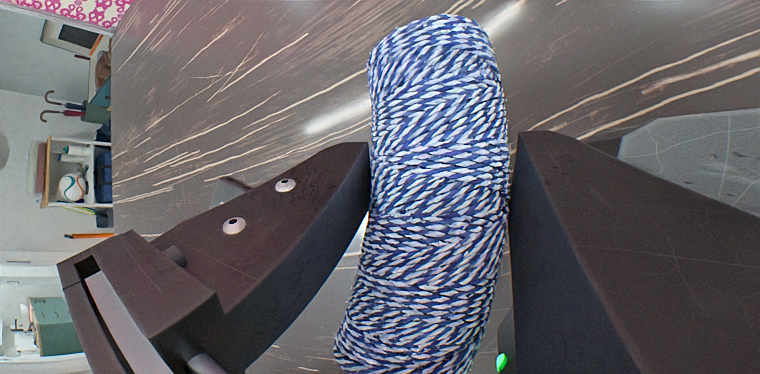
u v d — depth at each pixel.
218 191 0.335
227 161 0.353
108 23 0.888
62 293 3.168
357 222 0.060
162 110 0.531
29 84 2.127
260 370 0.202
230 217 0.063
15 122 2.107
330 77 0.238
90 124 2.501
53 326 2.016
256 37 0.340
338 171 0.060
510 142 0.058
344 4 0.226
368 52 0.201
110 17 0.862
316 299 0.191
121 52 0.805
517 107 0.054
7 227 1.713
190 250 0.055
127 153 0.644
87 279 0.055
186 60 0.484
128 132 0.659
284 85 0.290
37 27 1.524
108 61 1.422
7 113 2.097
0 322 2.304
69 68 1.977
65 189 1.791
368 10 0.201
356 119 0.206
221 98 0.386
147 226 0.505
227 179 0.333
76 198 1.826
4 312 2.588
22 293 2.873
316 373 0.143
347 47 0.222
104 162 2.055
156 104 0.557
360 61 0.208
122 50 0.800
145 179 0.545
